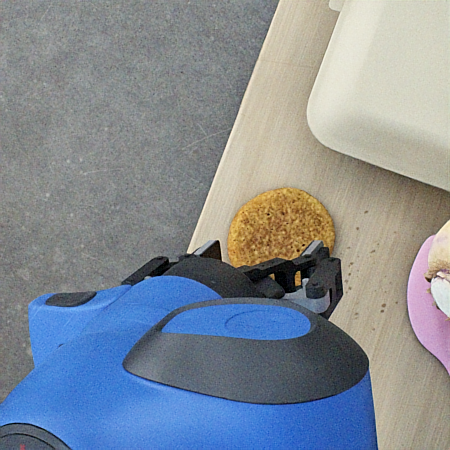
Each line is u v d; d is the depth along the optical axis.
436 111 0.788
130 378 0.525
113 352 0.549
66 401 0.508
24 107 1.786
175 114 1.783
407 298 0.846
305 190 0.862
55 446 0.492
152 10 1.801
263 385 0.495
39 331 0.665
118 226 1.766
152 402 0.507
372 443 0.527
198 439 0.496
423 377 0.847
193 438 0.496
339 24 0.829
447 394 0.846
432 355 0.849
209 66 1.791
